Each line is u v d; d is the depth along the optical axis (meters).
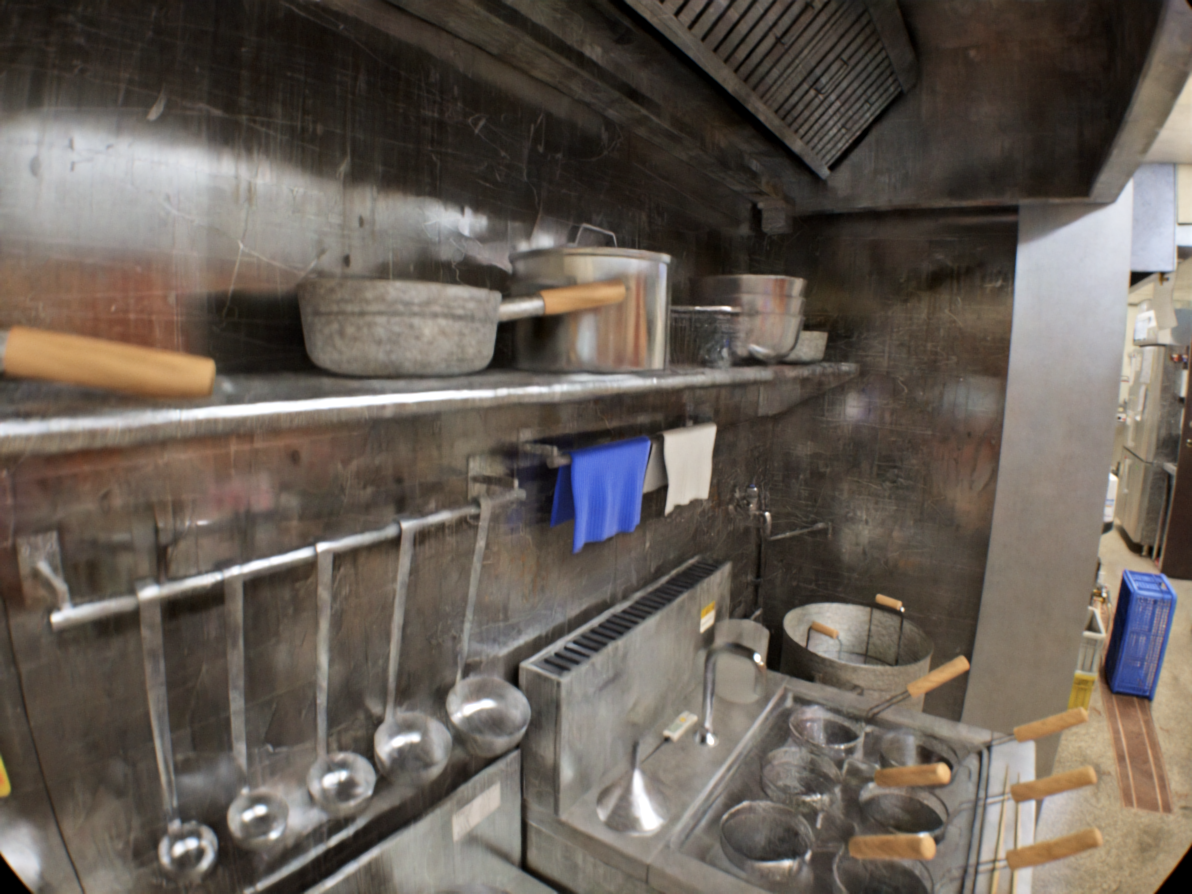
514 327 0.781
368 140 0.674
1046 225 1.438
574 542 0.963
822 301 1.823
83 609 0.417
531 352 0.749
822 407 1.852
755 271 1.684
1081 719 0.928
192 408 0.314
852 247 1.760
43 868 0.437
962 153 1.500
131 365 0.312
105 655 0.498
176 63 0.498
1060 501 1.477
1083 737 2.311
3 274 0.414
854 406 1.799
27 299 0.430
